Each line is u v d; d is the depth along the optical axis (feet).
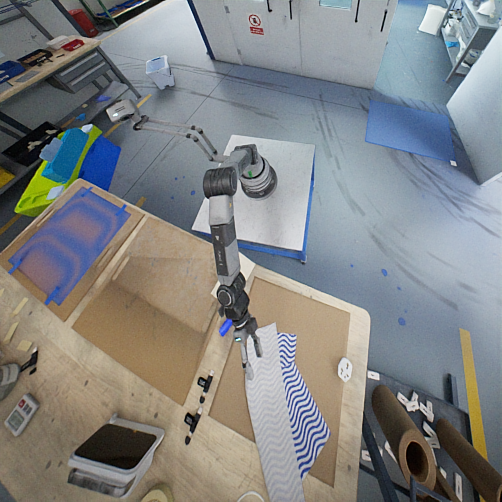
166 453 1.897
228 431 1.992
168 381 2.210
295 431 1.987
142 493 1.746
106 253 3.110
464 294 4.328
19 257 3.029
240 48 9.665
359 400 2.122
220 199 1.756
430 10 11.534
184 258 3.055
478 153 6.156
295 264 4.825
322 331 2.513
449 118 7.787
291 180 3.870
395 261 4.807
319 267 4.775
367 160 6.704
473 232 5.154
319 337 2.475
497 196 5.746
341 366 2.259
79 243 3.174
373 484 2.832
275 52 9.164
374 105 8.333
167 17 14.753
